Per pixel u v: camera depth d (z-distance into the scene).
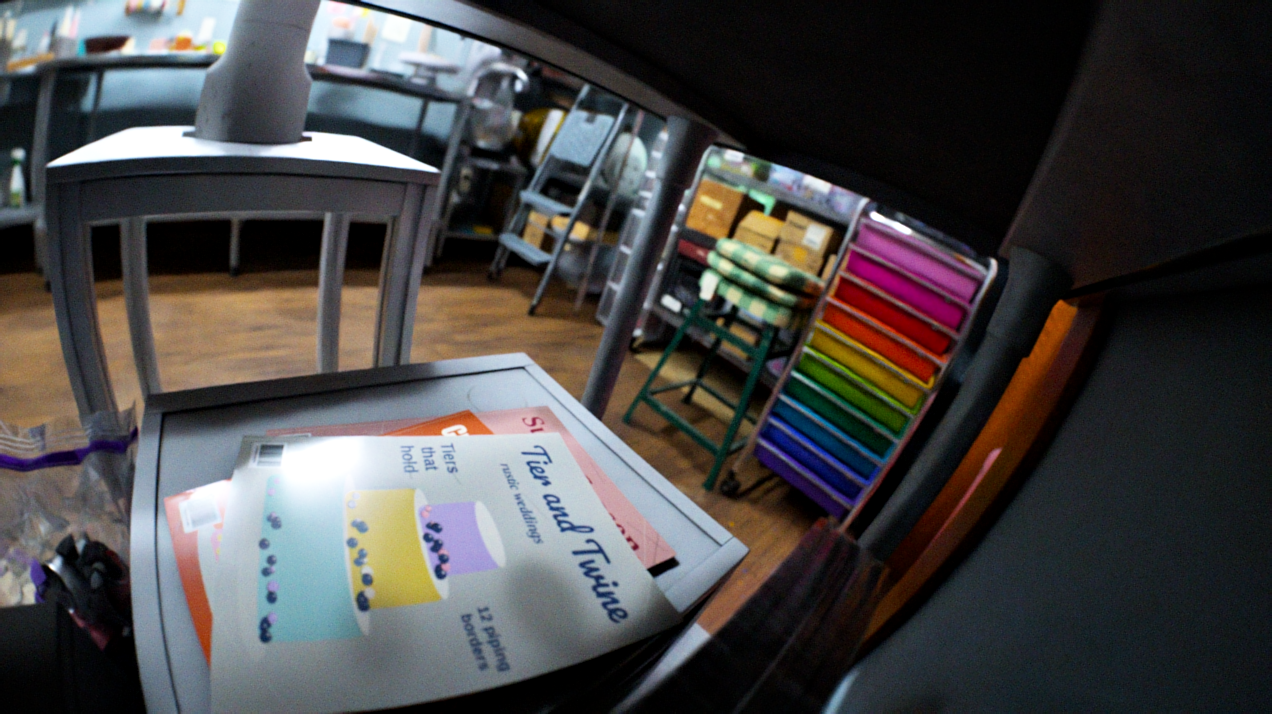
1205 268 0.070
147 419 0.194
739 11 0.193
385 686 0.148
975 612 0.241
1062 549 0.172
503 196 2.708
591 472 0.371
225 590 0.140
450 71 1.940
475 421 0.369
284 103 0.333
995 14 0.087
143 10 0.617
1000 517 0.318
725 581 0.349
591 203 2.437
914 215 0.433
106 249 0.983
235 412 0.257
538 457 0.350
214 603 0.130
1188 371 0.103
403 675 0.157
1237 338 0.062
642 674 0.378
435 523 0.251
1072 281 0.244
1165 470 0.100
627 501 0.353
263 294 1.307
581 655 0.206
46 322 0.511
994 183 0.244
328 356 0.738
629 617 0.239
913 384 0.924
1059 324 0.782
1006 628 0.181
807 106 0.320
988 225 0.357
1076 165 0.108
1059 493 0.219
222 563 0.150
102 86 0.632
